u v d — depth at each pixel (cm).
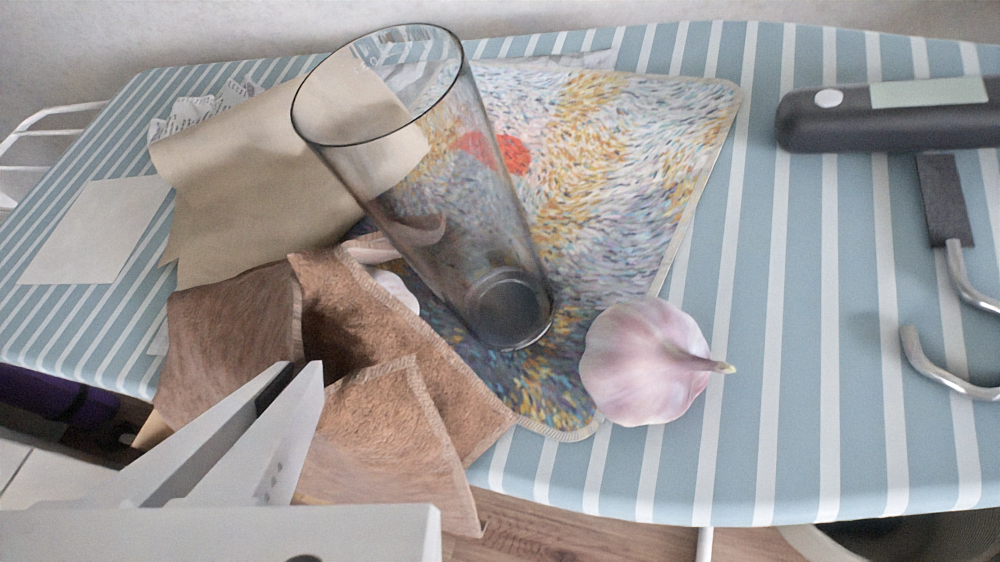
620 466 24.1
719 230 29.2
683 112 34.2
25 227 50.6
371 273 29.0
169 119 49.5
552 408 26.2
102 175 51.7
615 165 33.5
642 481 23.6
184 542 8.3
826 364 24.0
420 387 21.6
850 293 25.3
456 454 23.9
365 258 27.9
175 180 42.1
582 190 33.2
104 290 41.9
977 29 41.9
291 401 16.5
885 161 28.5
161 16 65.4
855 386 23.2
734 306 26.6
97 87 82.5
